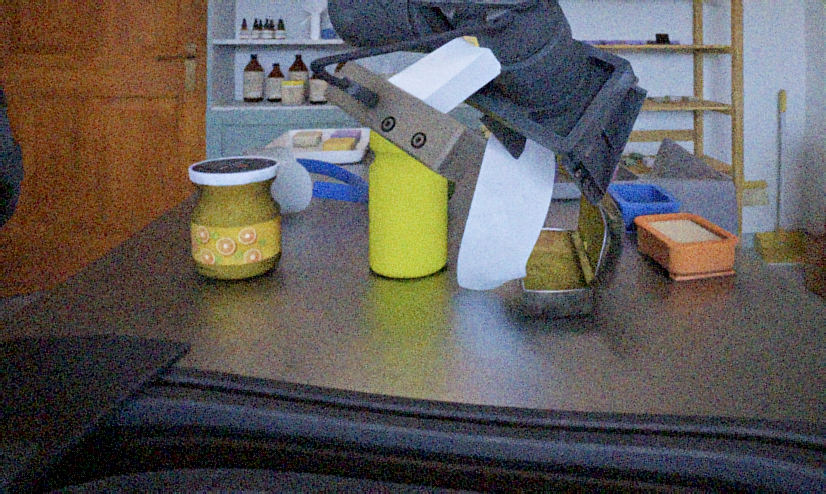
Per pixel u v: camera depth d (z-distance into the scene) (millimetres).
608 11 2886
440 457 275
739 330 429
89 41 2350
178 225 667
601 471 264
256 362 379
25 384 309
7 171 270
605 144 404
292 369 373
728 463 252
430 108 277
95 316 434
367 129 1272
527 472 265
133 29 2377
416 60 2733
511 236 487
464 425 277
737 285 514
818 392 343
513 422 283
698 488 255
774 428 270
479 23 304
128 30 2374
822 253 2318
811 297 479
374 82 300
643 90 386
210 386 305
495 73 326
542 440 265
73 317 434
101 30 2358
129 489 245
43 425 279
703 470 253
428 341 420
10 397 302
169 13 2402
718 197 1511
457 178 274
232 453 284
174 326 422
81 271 517
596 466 265
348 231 666
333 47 2683
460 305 481
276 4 2653
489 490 268
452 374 375
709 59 2952
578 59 364
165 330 415
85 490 250
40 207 2307
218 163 553
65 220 2318
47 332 418
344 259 580
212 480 242
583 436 268
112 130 2355
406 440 272
